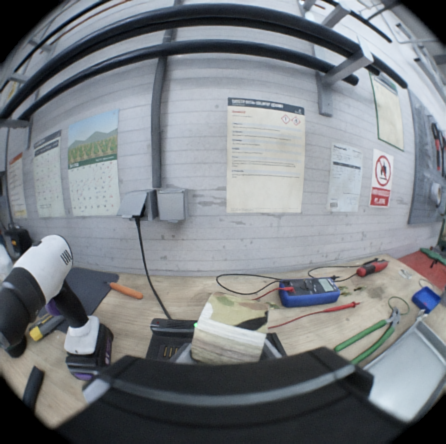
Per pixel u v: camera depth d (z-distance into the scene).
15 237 0.265
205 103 0.339
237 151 0.378
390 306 0.258
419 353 0.093
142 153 0.360
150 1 0.168
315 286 0.356
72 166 0.337
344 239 0.483
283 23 0.145
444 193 0.487
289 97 0.345
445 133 0.368
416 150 0.393
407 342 0.139
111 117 0.317
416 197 0.453
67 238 0.400
